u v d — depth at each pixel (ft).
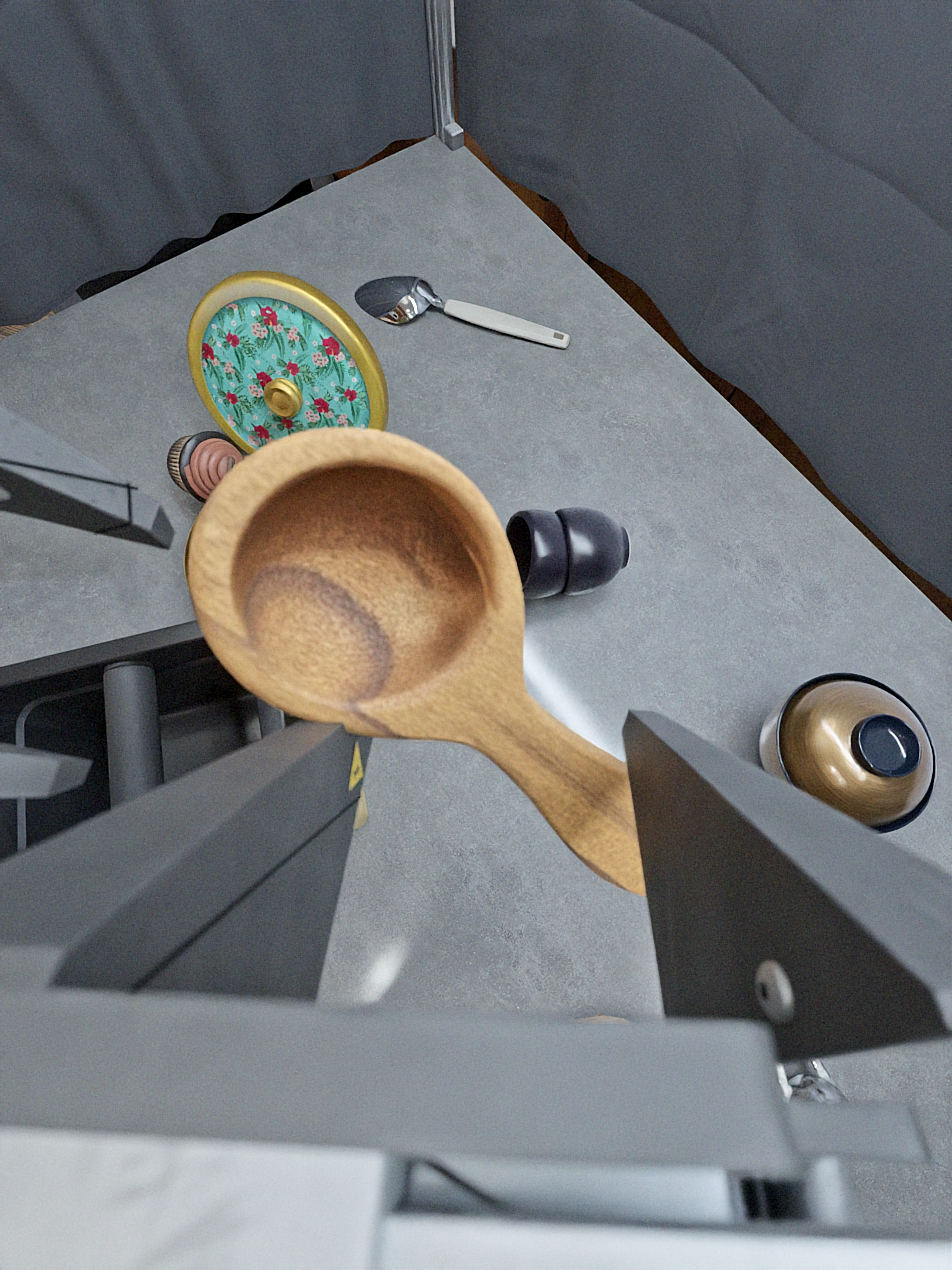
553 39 1.647
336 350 1.359
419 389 1.802
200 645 0.990
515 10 1.645
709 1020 0.256
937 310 1.226
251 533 0.322
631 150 1.623
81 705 1.088
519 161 2.015
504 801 1.419
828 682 1.255
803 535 1.655
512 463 1.721
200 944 0.194
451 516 0.371
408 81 1.988
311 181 2.741
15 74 1.425
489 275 1.952
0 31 1.358
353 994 1.287
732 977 0.233
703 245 1.609
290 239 1.996
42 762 0.298
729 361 1.762
